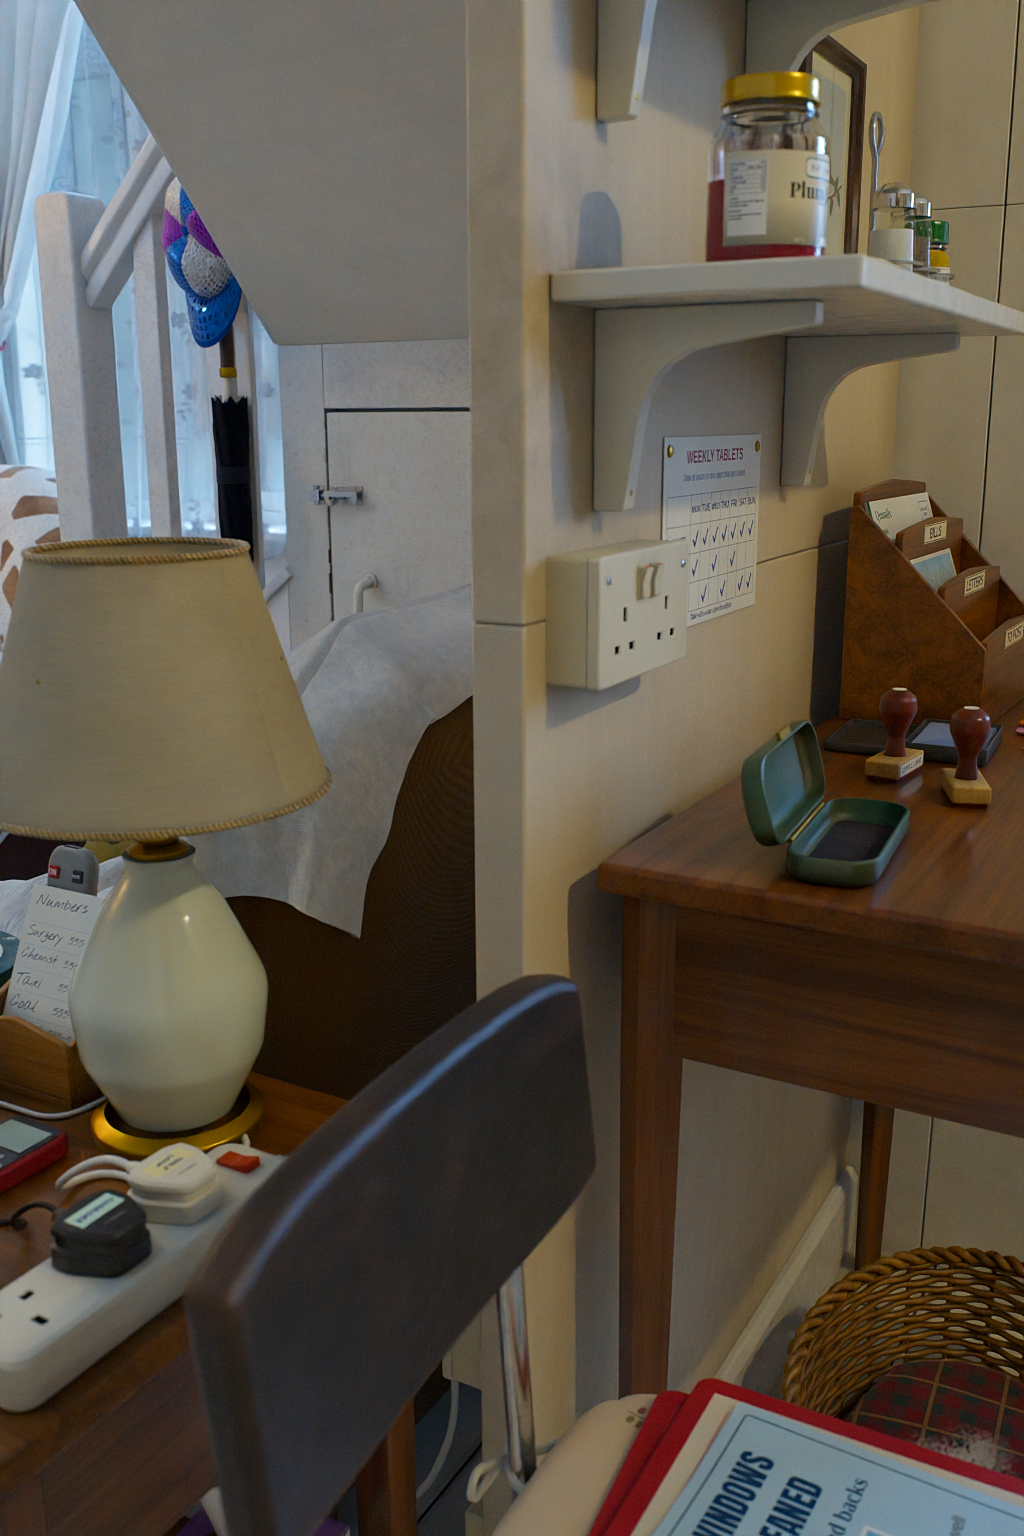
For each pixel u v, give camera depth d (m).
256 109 1.627
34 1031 0.974
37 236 2.116
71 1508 0.714
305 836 1.019
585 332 0.884
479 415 0.844
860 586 1.344
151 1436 0.764
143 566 0.793
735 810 1.067
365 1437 0.601
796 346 1.209
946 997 0.876
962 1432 1.399
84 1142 0.931
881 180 1.410
